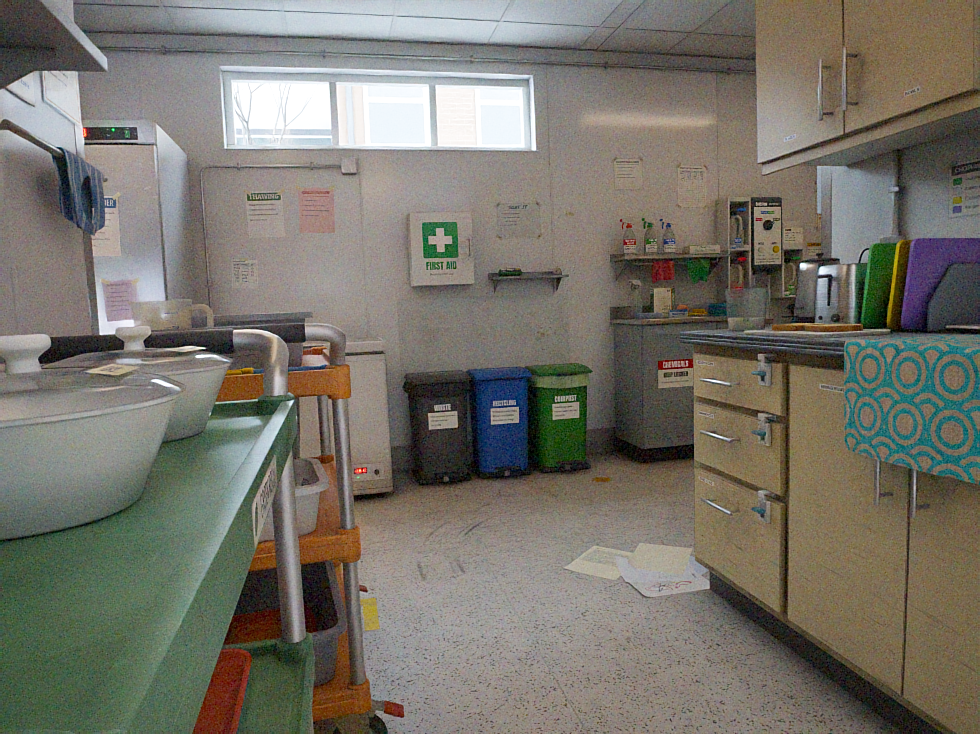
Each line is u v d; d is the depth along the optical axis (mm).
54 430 378
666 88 4376
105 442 406
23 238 1232
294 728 745
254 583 1803
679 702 1649
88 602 303
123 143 3033
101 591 315
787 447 1756
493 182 4178
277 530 886
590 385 4433
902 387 1306
